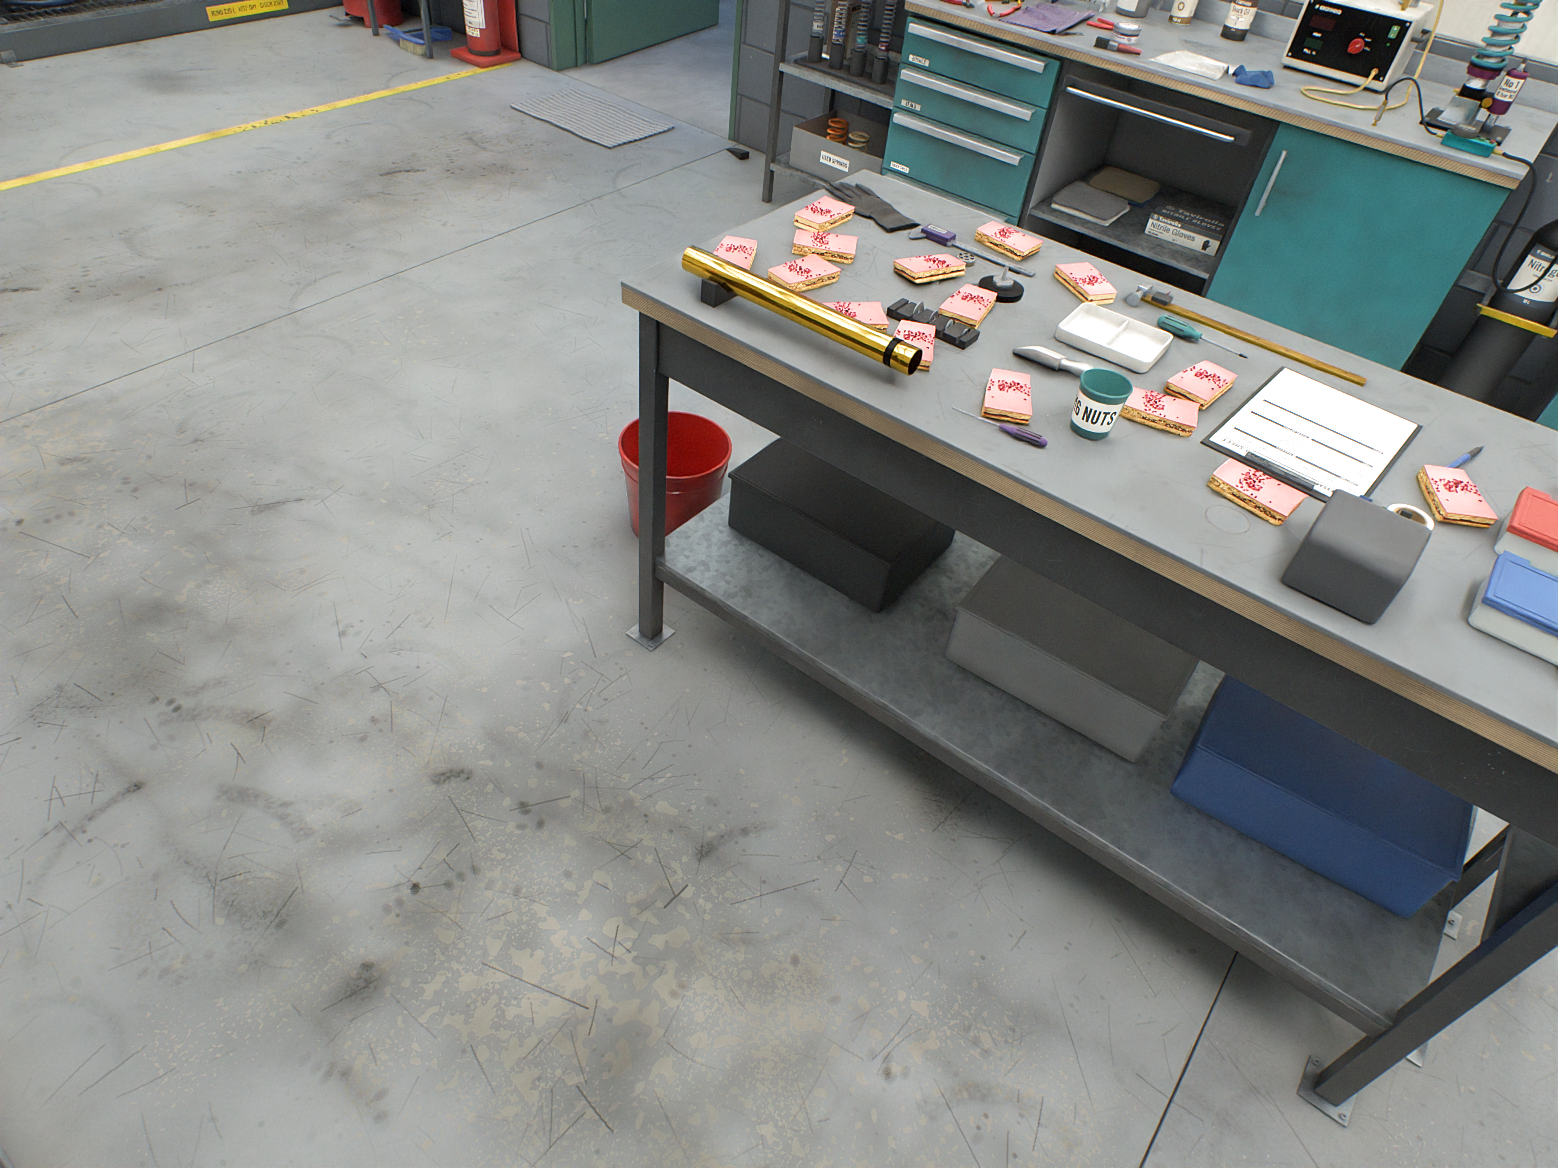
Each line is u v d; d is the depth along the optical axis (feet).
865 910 5.955
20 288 10.010
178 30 15.590
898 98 10.438
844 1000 5.553
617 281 11.226
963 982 5.689
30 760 6.184
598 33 16.111
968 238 6.218
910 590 6.783
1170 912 6.130
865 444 5.058
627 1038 5.301
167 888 5.672
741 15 13.412
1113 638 5.942
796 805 6.442
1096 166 11.249
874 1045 5.391
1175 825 5.593
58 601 7.124
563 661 7.140
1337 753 5.454
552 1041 5.257
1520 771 3.831
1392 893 5.235
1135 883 5.480
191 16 15.638
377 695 6.777
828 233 6.091
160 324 9.775
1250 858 5.481
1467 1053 5.661
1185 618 4.408
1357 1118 5.347
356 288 10.605
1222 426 4.889
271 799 6.136
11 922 5.458
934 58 9.985
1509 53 7.823
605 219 12.327
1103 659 5.809
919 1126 5.118
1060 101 9.563
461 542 7.934
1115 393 4.718
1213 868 5.413
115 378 9.079
